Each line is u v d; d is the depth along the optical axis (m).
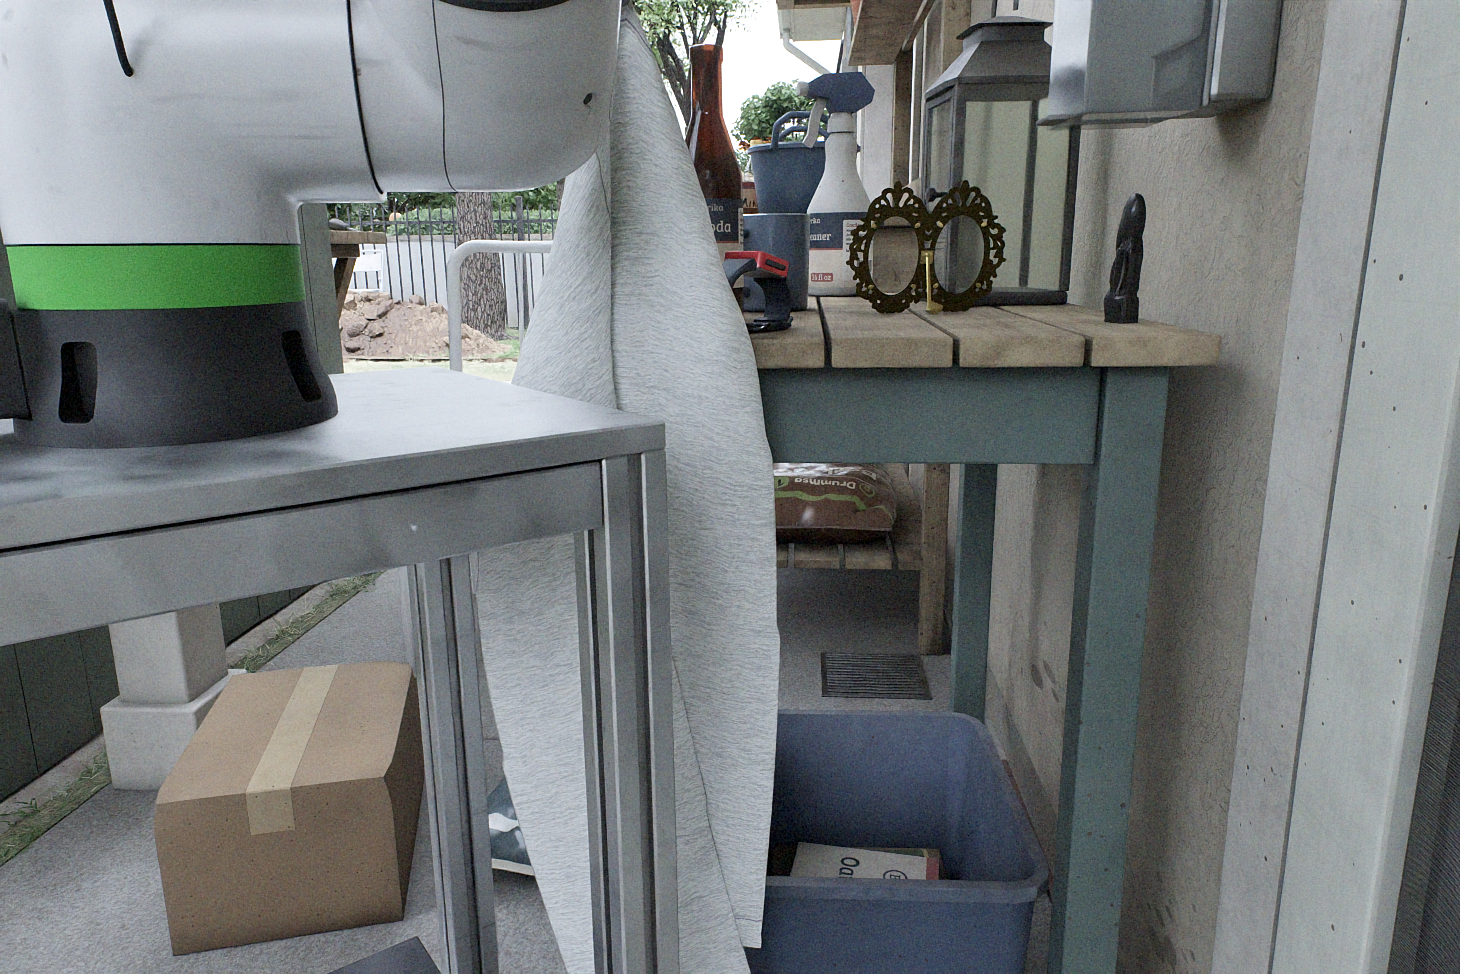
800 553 1.997
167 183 0.469
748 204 2.415
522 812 0.779
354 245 2.827
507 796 1.352
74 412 0.488
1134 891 0.942
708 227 0.687
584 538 0.548
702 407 0.703
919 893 0.893
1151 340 0.690
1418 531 0.467
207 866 1.154
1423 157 0.467
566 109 0.503
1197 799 0.793
